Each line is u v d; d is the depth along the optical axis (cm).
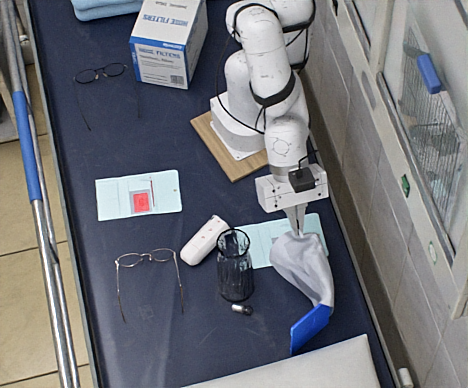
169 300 216.4
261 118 228.2
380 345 215.6
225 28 254.2
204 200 229.0
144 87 246.0
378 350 209.2
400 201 206.6
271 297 215.8
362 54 175.1
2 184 327.8
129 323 214.1
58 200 324.0
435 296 197.1
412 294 214.6
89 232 225.8
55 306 192.6
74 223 228.0
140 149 236.8
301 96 198.4
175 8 238.7
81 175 233.7
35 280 309.7
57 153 243.9
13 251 315.1
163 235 224.6
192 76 247.0
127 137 238.7
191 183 231.5
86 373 293.7
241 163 232.3
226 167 231.9
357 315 213.1
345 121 240.4
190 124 239.7
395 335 240.2
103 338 212.6
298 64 212.7
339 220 231.6
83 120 241.6
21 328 301.7
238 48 250.9
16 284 309.2
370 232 241.1
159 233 224.9
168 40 233.8
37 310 304.5
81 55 251.6
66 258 313.1
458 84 133.7
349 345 202.8
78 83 247.2
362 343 203.7
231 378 199.3
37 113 341.8
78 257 229.2
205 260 221.1
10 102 303.9
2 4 231.8
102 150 237.1
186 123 240.0
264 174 231.7
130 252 222.6
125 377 208.0
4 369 295.4
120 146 237.6
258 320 213.3
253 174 231.8
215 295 216.6
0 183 328.1
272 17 186.9
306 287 212.4
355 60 181.0
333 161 265.8
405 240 209.9
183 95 244.2
